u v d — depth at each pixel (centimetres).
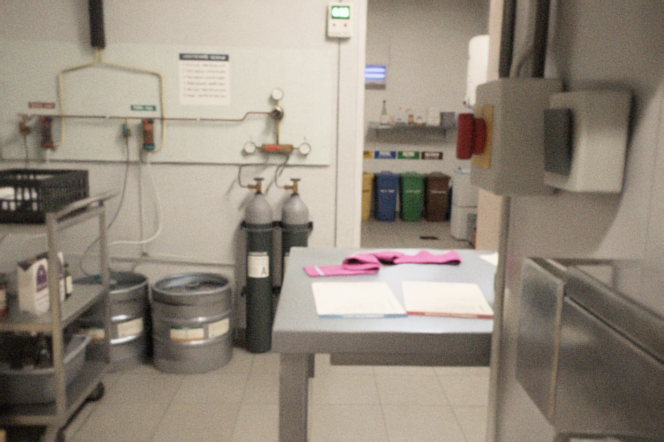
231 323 316.6
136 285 301.6
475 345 91.1
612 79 54.4
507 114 63.7
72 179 220.6
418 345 90.9
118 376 274.4
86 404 247.6
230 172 303.5
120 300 274.8
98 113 295.6
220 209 306.5
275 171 294.7
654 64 47.7
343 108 299.4
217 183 304.3
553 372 38.6
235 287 313.4
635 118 50.3
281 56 293.0
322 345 90.6
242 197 305.7
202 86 294.5
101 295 238.7
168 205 305.6
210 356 280.6
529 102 63.5
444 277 122.5
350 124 300.8
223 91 295.0
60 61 291.3
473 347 91.1
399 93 731.0
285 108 297.1
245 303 314.9
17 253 308.0
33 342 242.7
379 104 732.6
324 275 121.5
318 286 113.6
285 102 296.6
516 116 63.7
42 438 210.4
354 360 108.4
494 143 65.0
